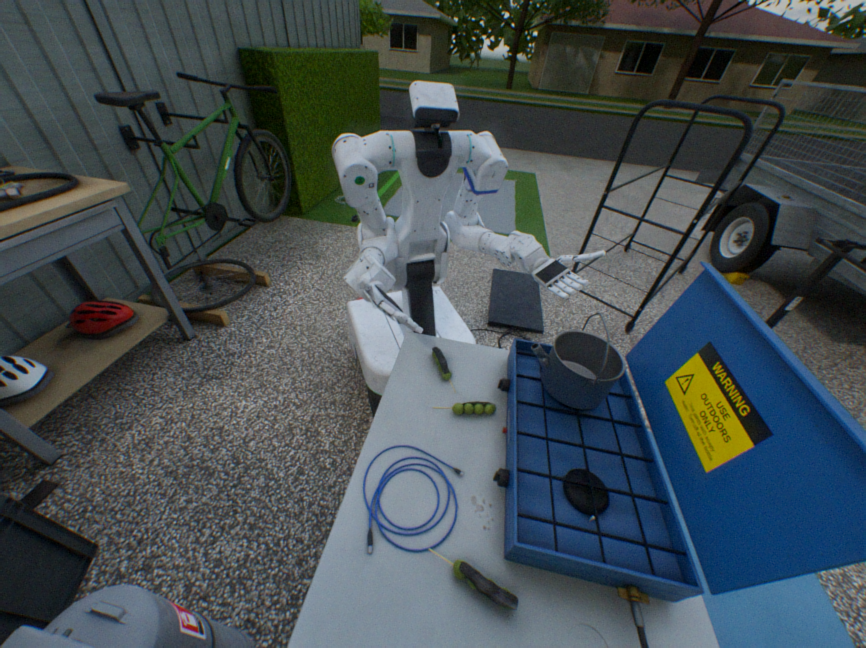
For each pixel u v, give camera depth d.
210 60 2.254
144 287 2.080
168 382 1.633
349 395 1.651
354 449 1.437
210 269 2.288
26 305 1.547
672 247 3.267
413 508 0.635
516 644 0.500
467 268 2.677
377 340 1.433
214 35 2.259
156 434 1.425
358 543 0.585
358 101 4.001
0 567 0.826
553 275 0.908
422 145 0.923
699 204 4.357
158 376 1.656
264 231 2.913
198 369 1.707
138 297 2.054
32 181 1.300
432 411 0.805
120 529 1.153
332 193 3.722
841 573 1.208
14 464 1.291
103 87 1.686
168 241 2.197
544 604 0.538
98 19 1.609
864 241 2.043
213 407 1.545
